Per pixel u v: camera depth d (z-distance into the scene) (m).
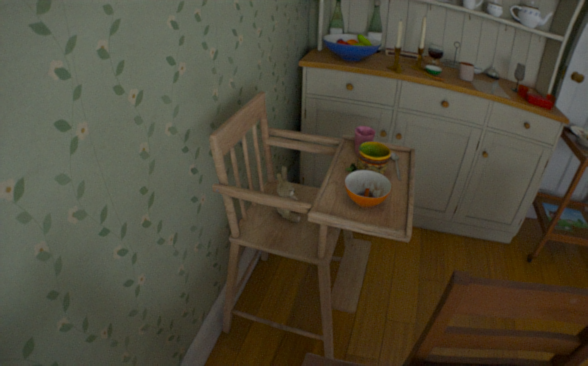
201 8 0.767
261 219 1.066
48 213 0.439
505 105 1.275
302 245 0.977
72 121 0.467
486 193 1.570
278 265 1.614
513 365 0.483
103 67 0.509
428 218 1.769
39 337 0.416
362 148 0.912
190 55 0.786
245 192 0.845
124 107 0.600
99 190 0.571
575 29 1.248
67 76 0.427
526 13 1.173
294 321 1.353
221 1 0.850
